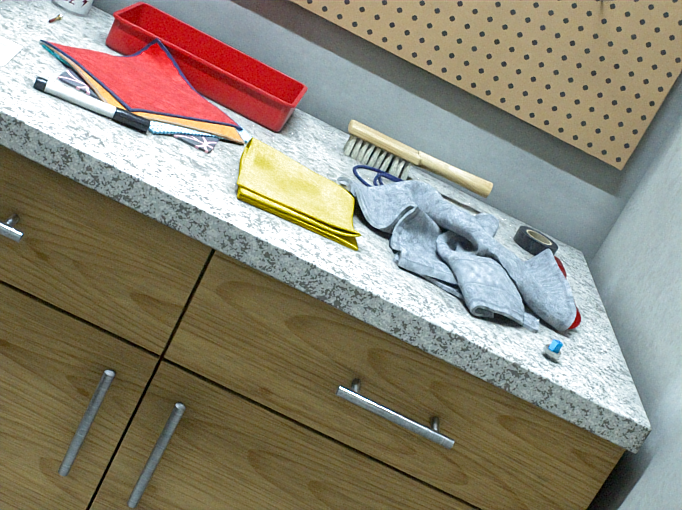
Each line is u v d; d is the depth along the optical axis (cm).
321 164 155.5
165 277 126.1
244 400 130.3
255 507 134.6
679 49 167.7
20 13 151.8
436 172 166.9
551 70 169.8
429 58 170.4
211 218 121.0
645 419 127.2
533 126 174.9
